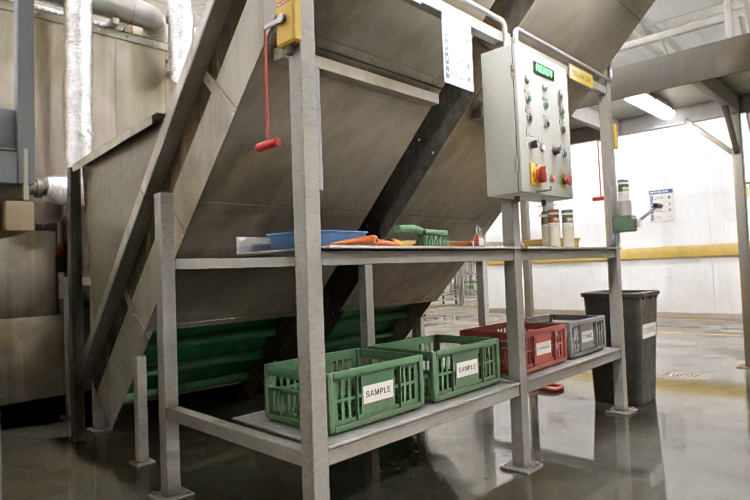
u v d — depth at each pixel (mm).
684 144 7085
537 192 1980
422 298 3471
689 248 7007
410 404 1735
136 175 2304
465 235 3227
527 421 2131
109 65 3483
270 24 1450
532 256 2236
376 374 1644
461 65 1944
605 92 2880
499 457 2253
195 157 2035
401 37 1961
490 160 2001
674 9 10378
